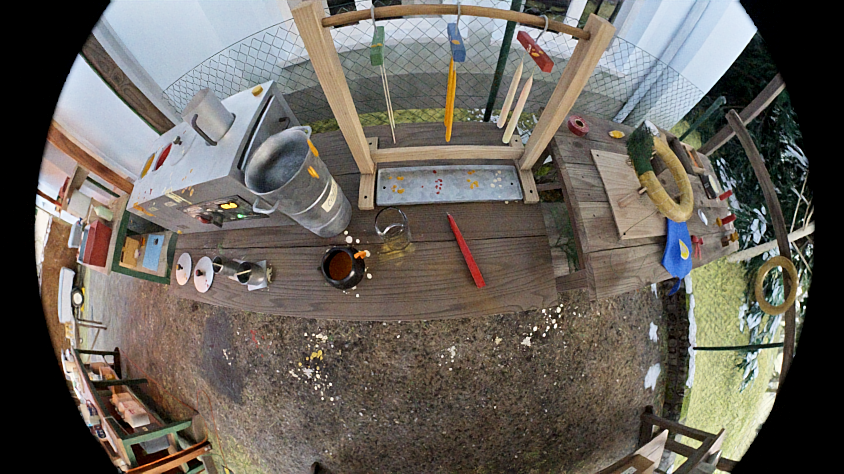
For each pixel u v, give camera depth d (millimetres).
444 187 647
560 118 423
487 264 578
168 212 412
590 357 1076
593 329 1136
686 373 742
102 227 422
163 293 1196
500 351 1132
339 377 1089
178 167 347
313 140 728
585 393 995
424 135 717
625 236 479
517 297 548
